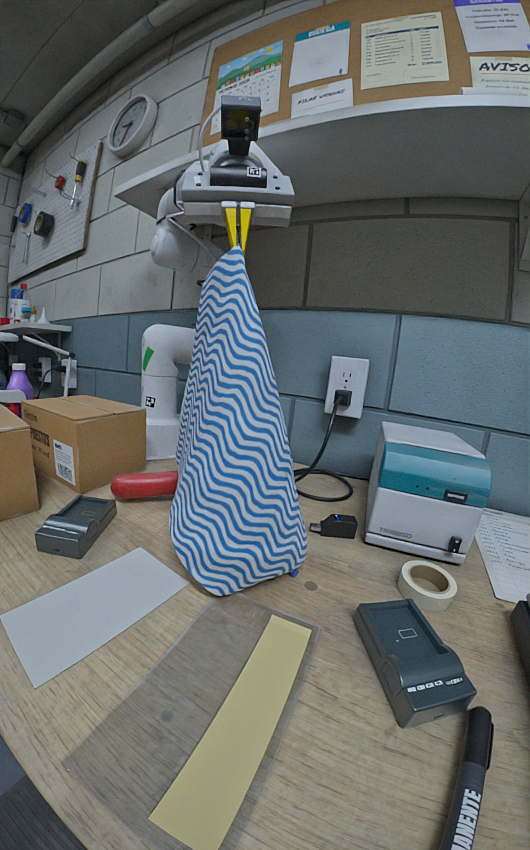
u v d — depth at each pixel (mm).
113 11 501
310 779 96
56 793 70
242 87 535
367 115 271
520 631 166
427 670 140
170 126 680
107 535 297
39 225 1023
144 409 474
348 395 488
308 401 598
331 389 533
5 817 252
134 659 161
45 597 194
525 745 89
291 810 80
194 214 280
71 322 1030
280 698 142
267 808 81
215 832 67
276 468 235
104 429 402
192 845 61
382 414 525
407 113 251
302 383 598
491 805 64
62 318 1068
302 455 619
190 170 357
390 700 138
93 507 322
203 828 69
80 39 588
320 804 83
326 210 517
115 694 133
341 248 516
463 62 304
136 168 766
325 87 445
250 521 222
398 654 162
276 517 234
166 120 684
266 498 228
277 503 235
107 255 874
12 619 164
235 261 238
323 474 565
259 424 226
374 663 167
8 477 282
